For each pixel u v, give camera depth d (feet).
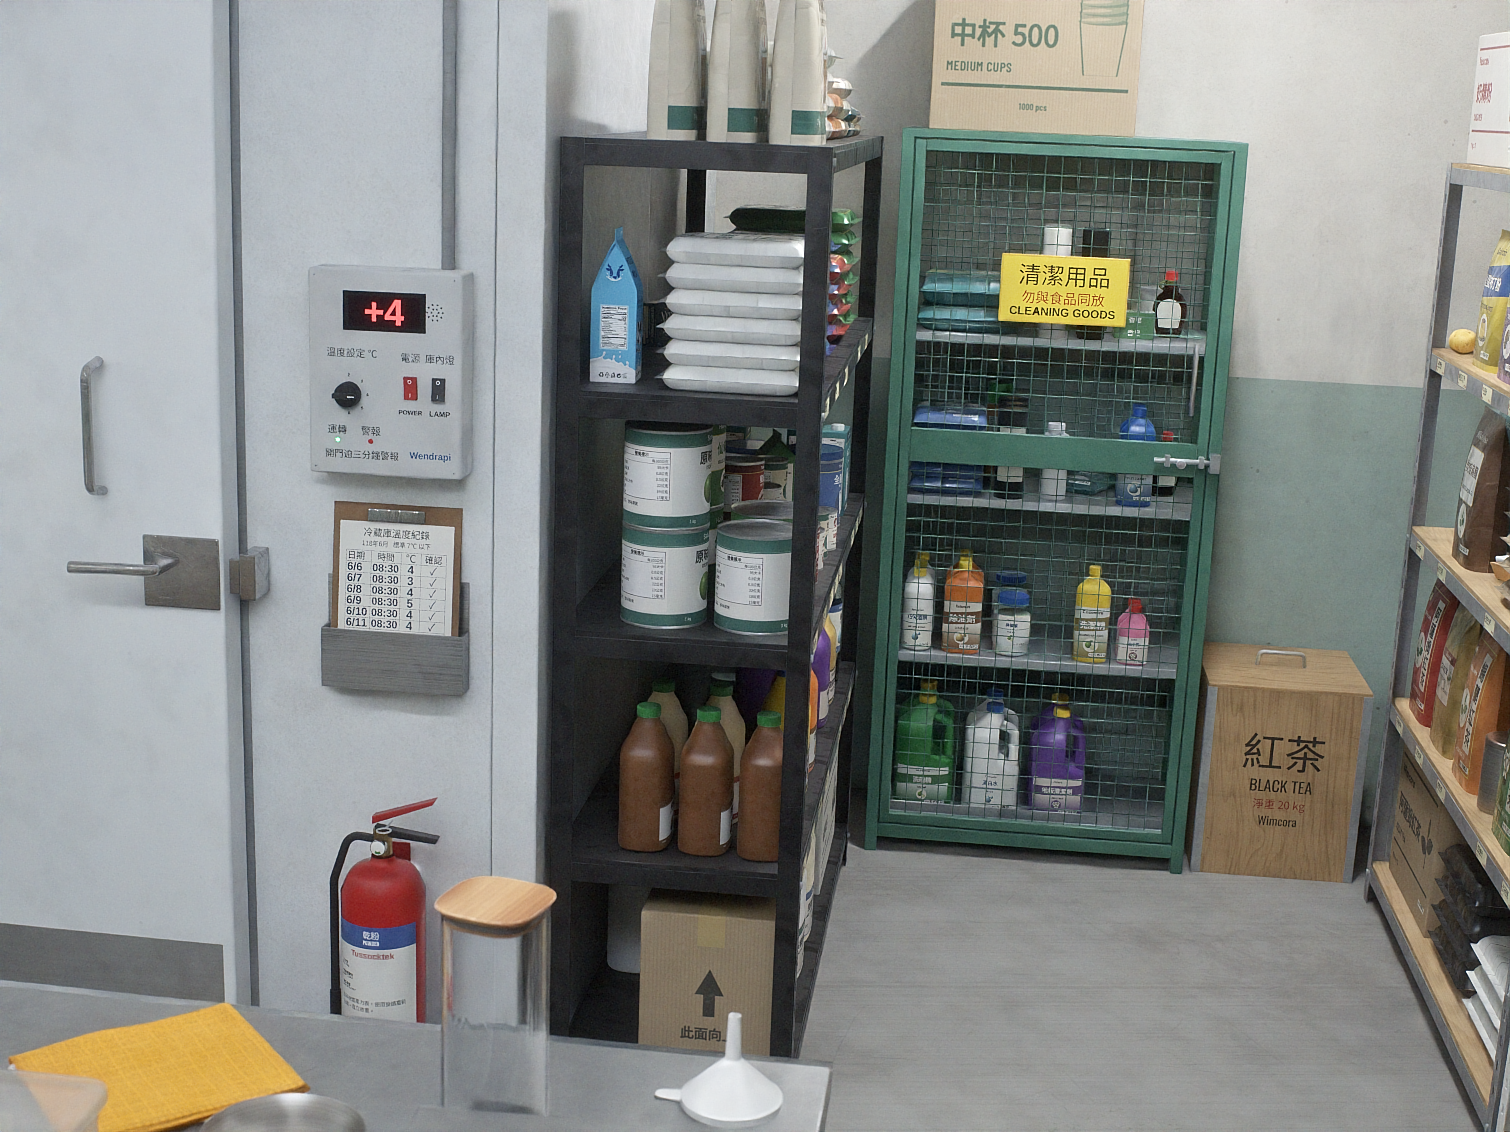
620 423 13.128
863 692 17.720
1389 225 16.250
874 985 13.921
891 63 16.454
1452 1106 12.444
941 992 13.848
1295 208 16.314
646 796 11.557
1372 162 16.154
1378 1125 12.181
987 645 16.434
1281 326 16.545
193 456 10.737
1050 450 15.511
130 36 10.255
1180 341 15.612
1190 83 16.193
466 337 10.541
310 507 11.032
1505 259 13.268
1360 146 16.137
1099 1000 13.807
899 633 16.042
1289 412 16.698
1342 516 16.839
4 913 11.529
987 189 15.151
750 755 11.475
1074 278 15.180
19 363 10.741
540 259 10.559
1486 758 12.803
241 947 11.511
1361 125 16.099
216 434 10.693
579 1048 7.280
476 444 10.831
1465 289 16.289
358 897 10.932
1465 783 13.250
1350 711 15.767
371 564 11.006
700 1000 11.808
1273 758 15.932
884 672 16.086
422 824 11.384
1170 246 16.510
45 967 11.571
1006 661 16.058
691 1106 6.827
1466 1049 12.515
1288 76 16.084
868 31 16.418
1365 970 14.436
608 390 10.945
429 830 11.387
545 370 10.790
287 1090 6.805
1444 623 14.454
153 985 11.506
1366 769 17.311
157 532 10.864
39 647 11.111
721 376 10.947
